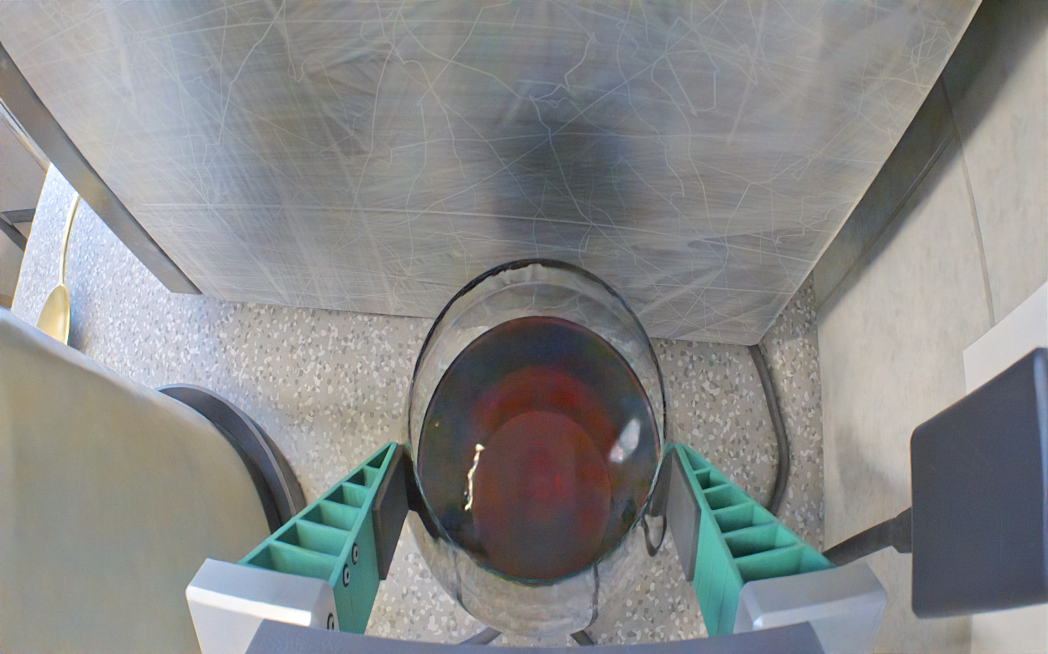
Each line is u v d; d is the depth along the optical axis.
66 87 0.143
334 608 0.104
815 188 0.175
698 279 0.236
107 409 0.160
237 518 0.221
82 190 0.202
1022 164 0.130
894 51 0.121
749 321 0.265
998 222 0.146
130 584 0.141
